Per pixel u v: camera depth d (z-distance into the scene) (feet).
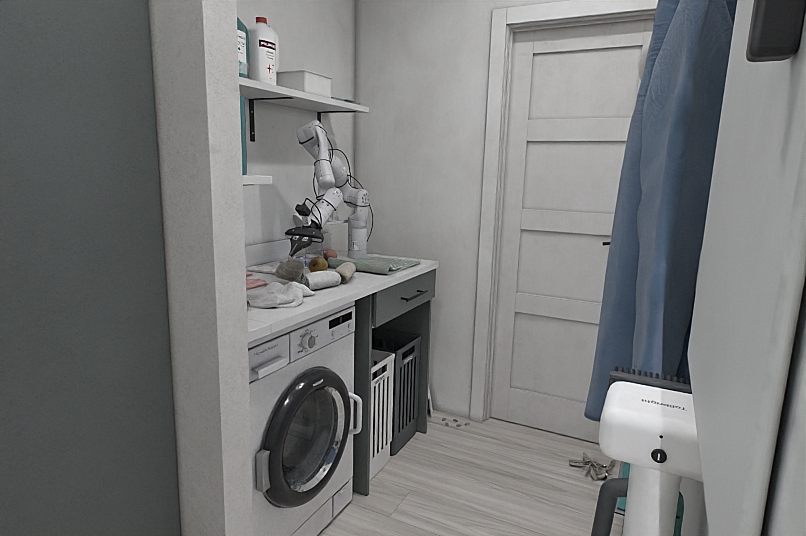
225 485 4.261
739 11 1.355
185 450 4.392
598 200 7.910
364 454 6.861
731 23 2.087
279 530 5.436
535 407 8.842
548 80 7.962
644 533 1.544
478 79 8.185
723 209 1.149
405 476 7.431
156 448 4.241
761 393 0.585
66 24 3.281
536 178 8.273
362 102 9.170
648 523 1.533
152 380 4.133
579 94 7.796
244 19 6.730
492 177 8.284
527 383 8.885
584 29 7.588
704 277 1.391
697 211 2.123
